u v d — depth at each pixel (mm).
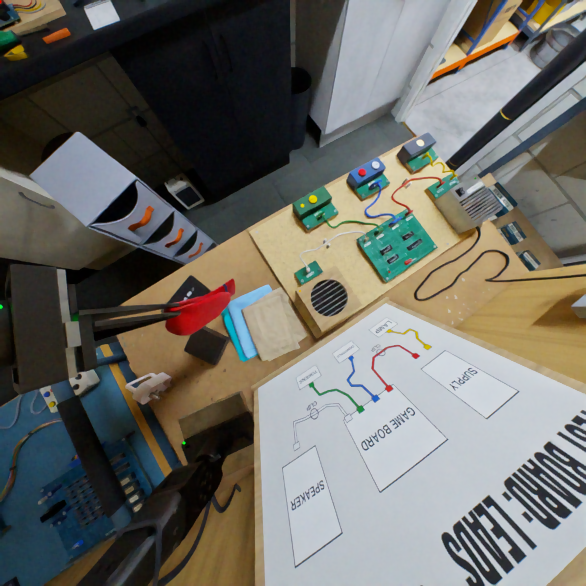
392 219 383
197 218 1349
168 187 1122
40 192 700
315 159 1439
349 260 381
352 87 1068
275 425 255
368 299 371
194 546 183
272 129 1038
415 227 382
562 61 743
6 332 91
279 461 210
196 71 647
